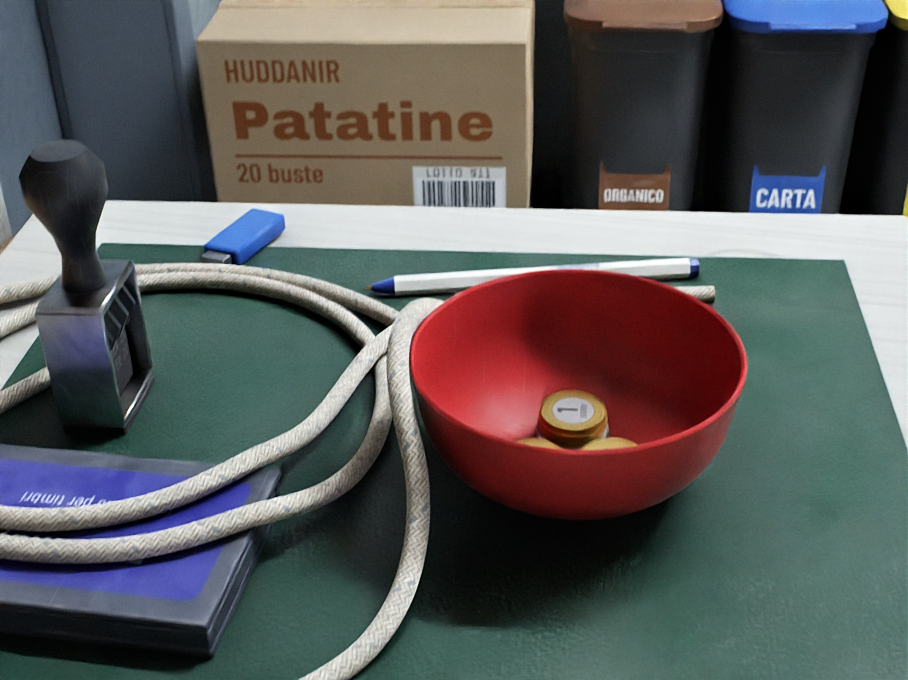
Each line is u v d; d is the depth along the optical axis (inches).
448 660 14.69
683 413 17.53
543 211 24.34
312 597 15.61
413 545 15.26
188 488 16.12
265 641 15.01
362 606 15.46
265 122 60.76
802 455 17.74
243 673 14.60
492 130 60.14
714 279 21.90
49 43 64.67
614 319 18.34
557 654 14.73
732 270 22.15
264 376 19.71
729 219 23.89
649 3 63.35
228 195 63.01
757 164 67.54
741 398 18.92
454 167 61.31
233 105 60.41
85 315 17.39
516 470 15.09
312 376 19.68
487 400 18.06
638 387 18.18
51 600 14.88
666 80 65.31
